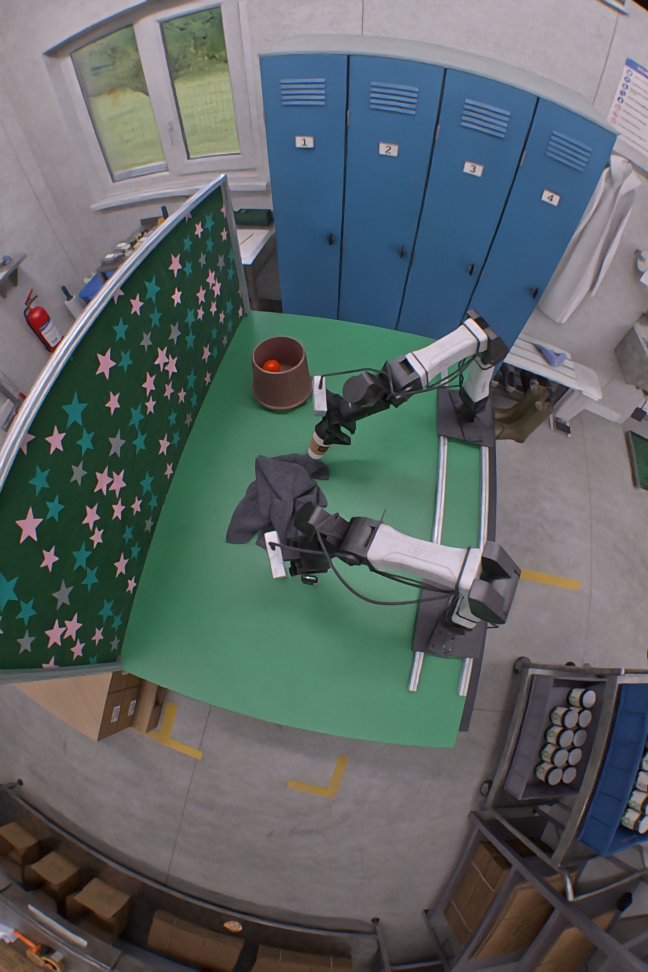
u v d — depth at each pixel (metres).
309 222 1.142
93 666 0.687
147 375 0.763
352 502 0.979
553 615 1.577
